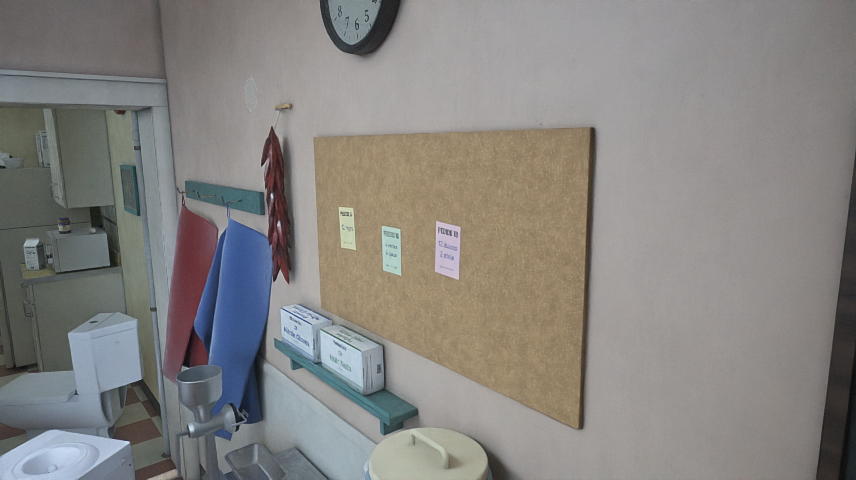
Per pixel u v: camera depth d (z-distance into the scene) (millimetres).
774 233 652
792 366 653
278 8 1614
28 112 5869
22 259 4428
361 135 1320
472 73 1016
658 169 755
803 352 642
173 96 2584
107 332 2992
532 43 900
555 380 928
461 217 1068
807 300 633
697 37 695
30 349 4537
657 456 807
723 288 705
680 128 725
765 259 662
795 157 626
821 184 609
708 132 698
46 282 3941
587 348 883
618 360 840
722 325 711
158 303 2991
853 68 575
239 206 2008
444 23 1060
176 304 2407
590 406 892
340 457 1631
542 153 895
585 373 892
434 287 1160
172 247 2761
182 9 2327
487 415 1092
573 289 877
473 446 1044
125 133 3552
